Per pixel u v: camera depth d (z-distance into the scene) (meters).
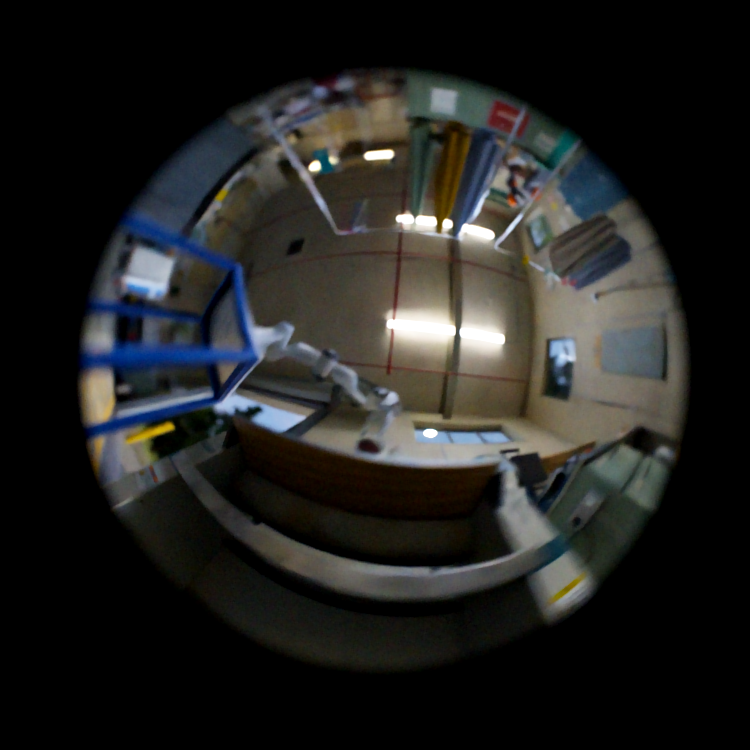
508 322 2.408
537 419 1.980
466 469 0.335
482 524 0.275
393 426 2.032
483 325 2.484
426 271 2.511
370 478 0.365
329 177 2.396
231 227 2.141
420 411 2.742
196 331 2.364
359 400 0.875
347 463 0.367
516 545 0.125
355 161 2.221
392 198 2.370
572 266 0.450
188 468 0.143
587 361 1.004
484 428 2.198
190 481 0.119
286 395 2.405
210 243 1.748
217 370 0.398
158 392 0.878
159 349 0.081
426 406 2.723
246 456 0.426
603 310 0.610
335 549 0.261
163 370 1.357
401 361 2.706
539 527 0.138
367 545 0.274
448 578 0.086
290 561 0.094
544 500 0.377
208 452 0.288
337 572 0.099
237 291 0.330
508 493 0.306
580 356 1.139
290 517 0.308
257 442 0.405
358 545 0.273
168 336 1.425
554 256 0.580
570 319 1.280
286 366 2.966
